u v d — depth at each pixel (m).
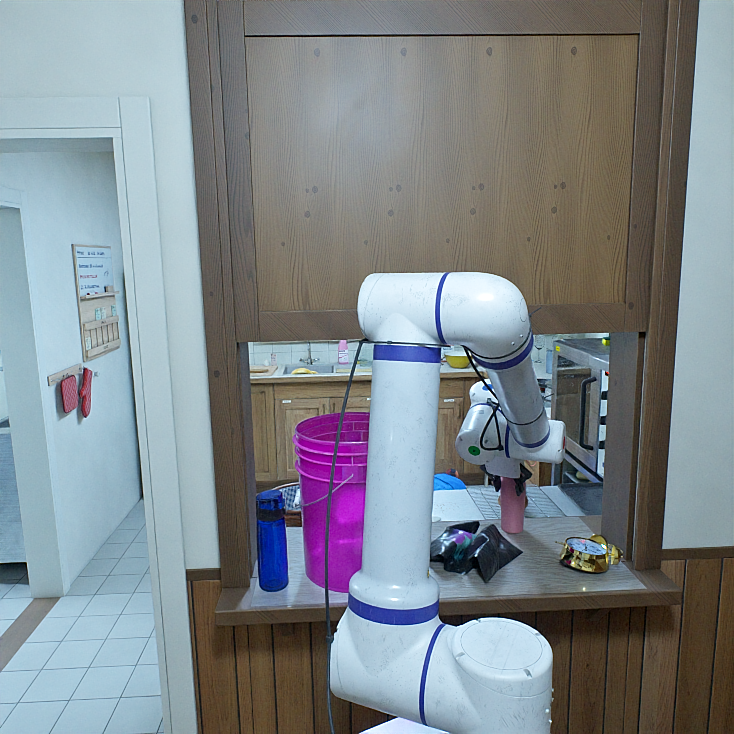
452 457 4.639
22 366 3.047
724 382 1.524
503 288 0.950
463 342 0.994
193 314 1.433
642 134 1.379
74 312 3.537
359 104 1.348
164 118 1.357
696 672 1.654
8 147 1.432
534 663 0.921
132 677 2.617
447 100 1.356
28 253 2.988
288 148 1.357
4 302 2.990
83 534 3.573
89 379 3.595
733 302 1.490
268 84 1.332
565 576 1.521
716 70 1.395
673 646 1.637
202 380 1.460
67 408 3.305
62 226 3.411
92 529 3.705
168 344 1.434
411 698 0.965
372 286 1.030
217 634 1.568
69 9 1.310
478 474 4.729
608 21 1.335
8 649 2.827
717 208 1.449
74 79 1.334
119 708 2.436
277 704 1.611
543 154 1.385
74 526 3.455
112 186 4.213
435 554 1.569
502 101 1.362
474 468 4.656
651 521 1.524
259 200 1.373
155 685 2.565
